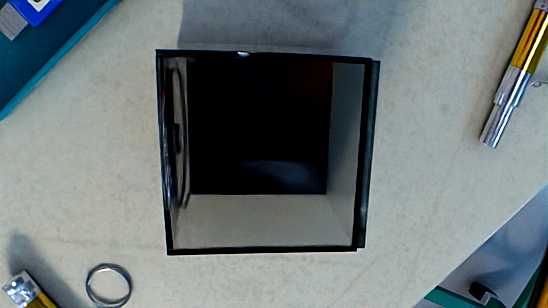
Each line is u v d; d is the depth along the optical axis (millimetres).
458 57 271
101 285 285
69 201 260
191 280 296
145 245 280
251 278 303
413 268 324
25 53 221
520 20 268
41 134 242
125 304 293
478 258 1328
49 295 280
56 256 271
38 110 237
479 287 1320
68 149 249
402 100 276
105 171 258
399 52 264
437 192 304
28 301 264
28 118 237
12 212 255
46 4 208
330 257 308
